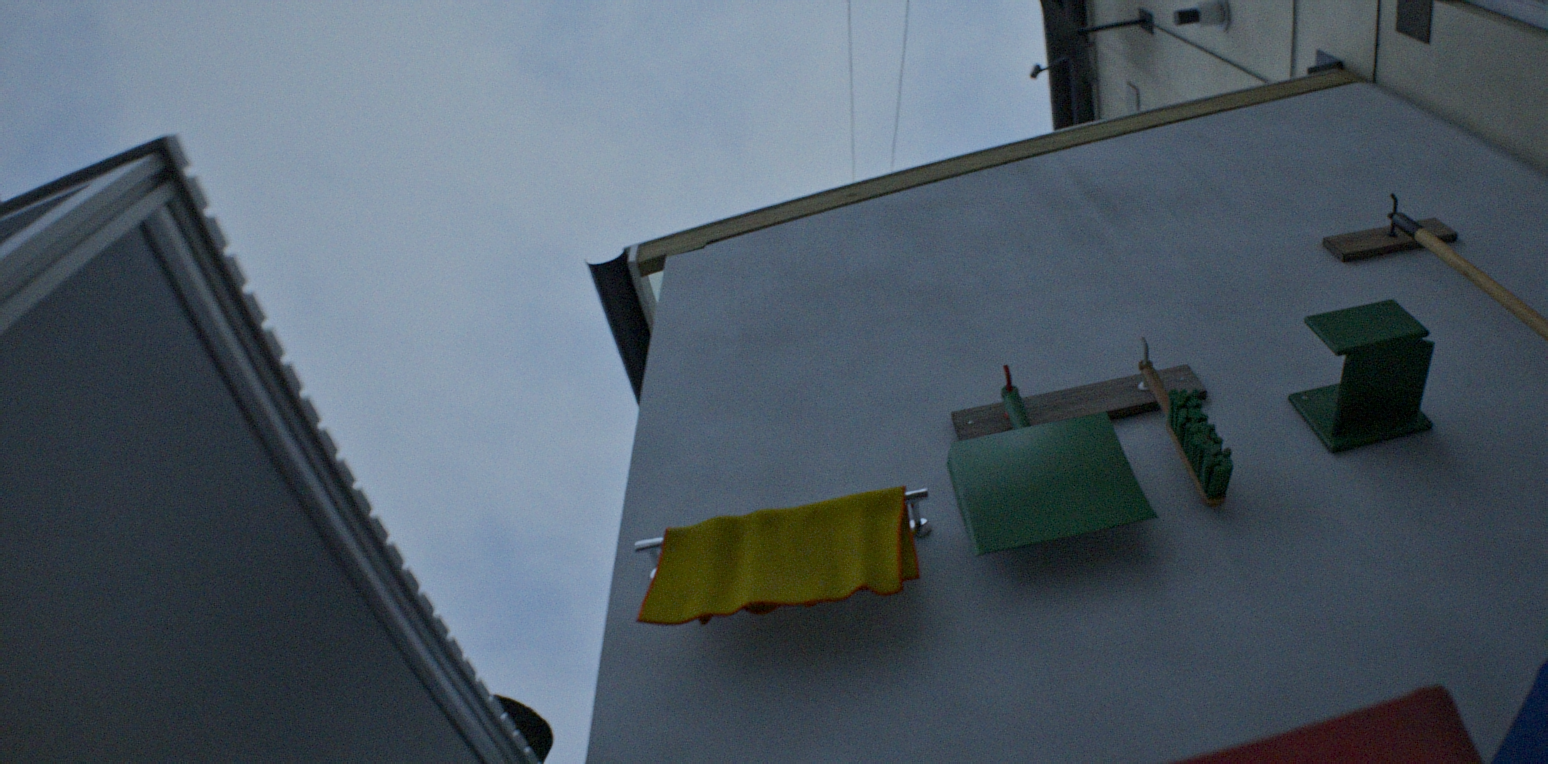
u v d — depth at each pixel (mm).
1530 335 1257
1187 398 1181
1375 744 543
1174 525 1131
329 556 882
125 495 881
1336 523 1061
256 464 864
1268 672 916
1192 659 957
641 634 1176
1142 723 907
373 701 1091
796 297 1861
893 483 1324
